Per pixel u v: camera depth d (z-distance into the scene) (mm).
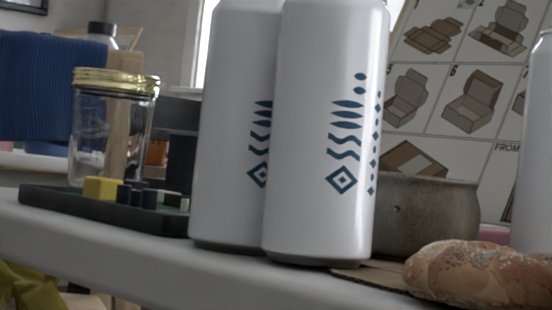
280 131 655
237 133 692
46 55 1359
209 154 700
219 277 634
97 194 874
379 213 733
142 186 948
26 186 920
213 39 708
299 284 585
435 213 727
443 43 1253
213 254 681
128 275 710
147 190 832
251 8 692
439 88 1223
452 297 518
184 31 4083
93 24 2211
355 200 646
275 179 654
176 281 667
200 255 665
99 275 738
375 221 735
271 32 692
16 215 844
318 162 641
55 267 786
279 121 656
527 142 769
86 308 1579
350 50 644
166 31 4177
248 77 691
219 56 701
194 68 4006
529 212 760
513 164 1096
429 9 1298
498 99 1152
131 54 1393
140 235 755
